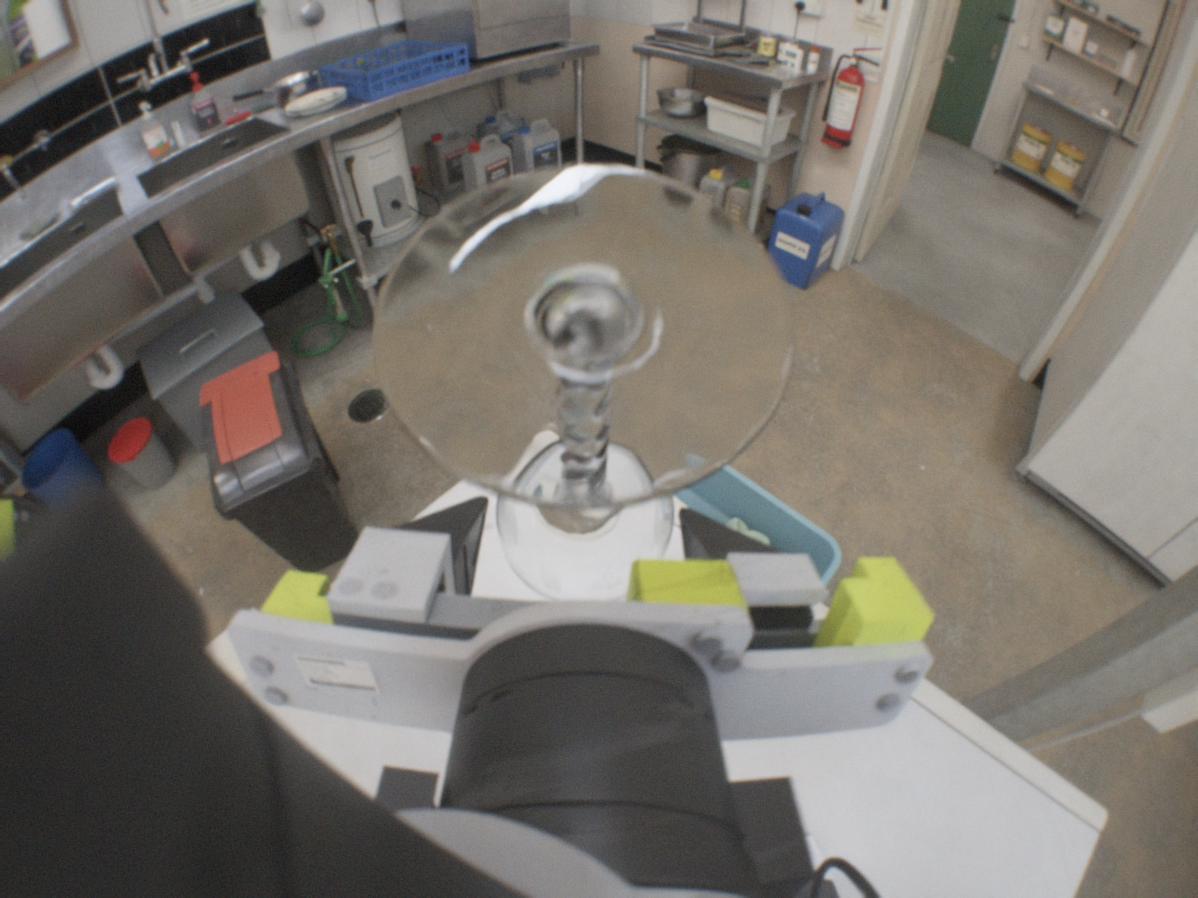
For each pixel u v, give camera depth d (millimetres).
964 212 2989
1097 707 368
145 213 1042
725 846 63
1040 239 2891
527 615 99
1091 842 284
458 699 107
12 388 967
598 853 56
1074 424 1268
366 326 2071
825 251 2187
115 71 1090
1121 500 1236
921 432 1747
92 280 1059
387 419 1756
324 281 1645
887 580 120
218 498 1025
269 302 2151
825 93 1876
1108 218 1368
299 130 1269
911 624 108
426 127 2254
